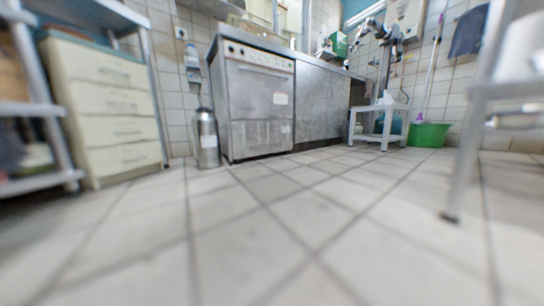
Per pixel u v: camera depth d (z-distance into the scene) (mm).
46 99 549
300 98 1269
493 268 299
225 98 915
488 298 249
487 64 347
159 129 940
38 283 285
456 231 398
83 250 358
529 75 305
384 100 1475
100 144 682
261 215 480
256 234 400
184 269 308
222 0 1104
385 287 268
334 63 2412
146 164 867
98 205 556
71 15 792
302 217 467
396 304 243
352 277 286
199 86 1310
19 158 311
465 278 281
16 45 496
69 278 294
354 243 365
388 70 1443
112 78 711
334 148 1603
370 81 1860
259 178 793
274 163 1071
